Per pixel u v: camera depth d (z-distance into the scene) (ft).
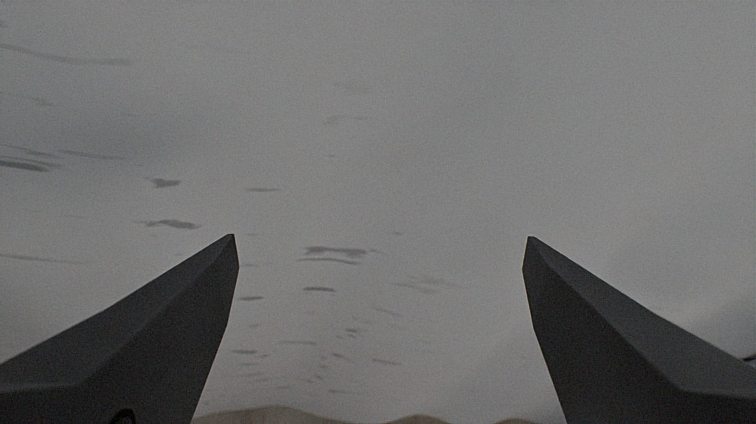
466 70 0.537
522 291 0.926
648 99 0.547
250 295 0.941
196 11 0.454
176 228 0.722
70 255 0.762
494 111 0.574
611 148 0.609
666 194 0.730
